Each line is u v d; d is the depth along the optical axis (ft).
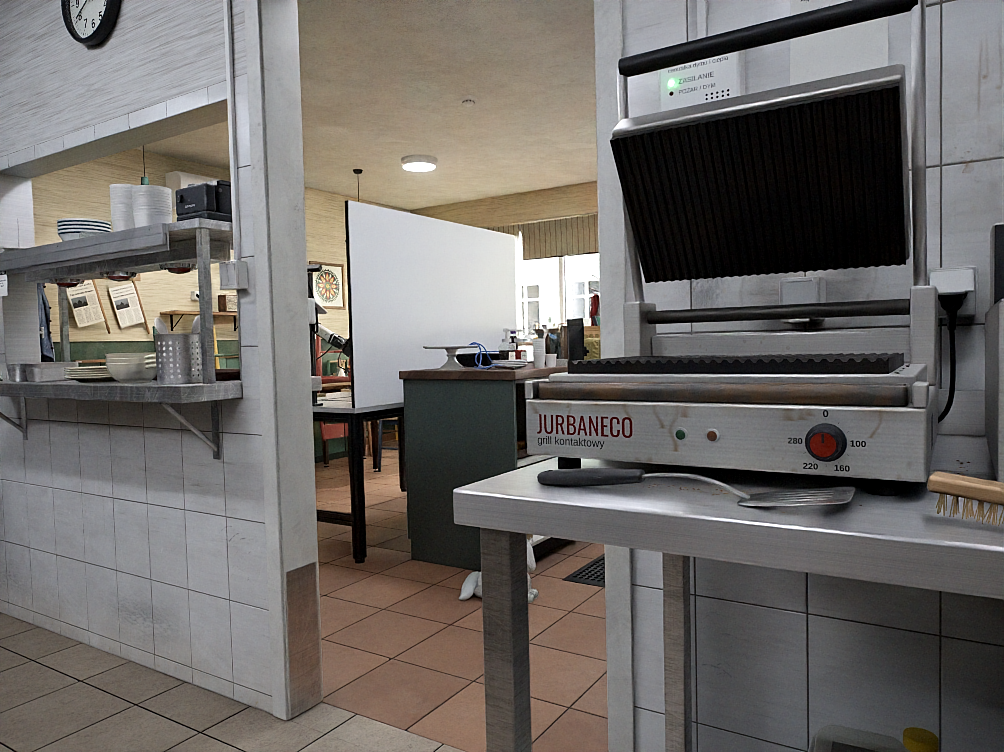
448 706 6.831
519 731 2.689
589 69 13.628
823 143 2.973
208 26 6.781
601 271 4.718
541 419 2.904
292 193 6.654
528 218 24.516
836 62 3.943
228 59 6.571
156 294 18.650
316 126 16.694
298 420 6.720
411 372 11.317
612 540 2.298
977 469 2.740
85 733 6.515
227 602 7.054
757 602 4.327
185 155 18.871
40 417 8.829
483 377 10.594
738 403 2.498
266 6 6.400
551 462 3.151
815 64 3.997
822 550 1.964
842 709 4.104
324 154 19.123
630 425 2.700
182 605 7.455
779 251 3.350
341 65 13.125
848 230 3.154
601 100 4.657
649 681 4.725
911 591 3.887
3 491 9.453
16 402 9.137
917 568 1.845
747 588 4.355
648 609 4.703
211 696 7.150
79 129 8.056
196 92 6.907
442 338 13.090
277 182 6.508
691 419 2.574
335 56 12.713
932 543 1.825
